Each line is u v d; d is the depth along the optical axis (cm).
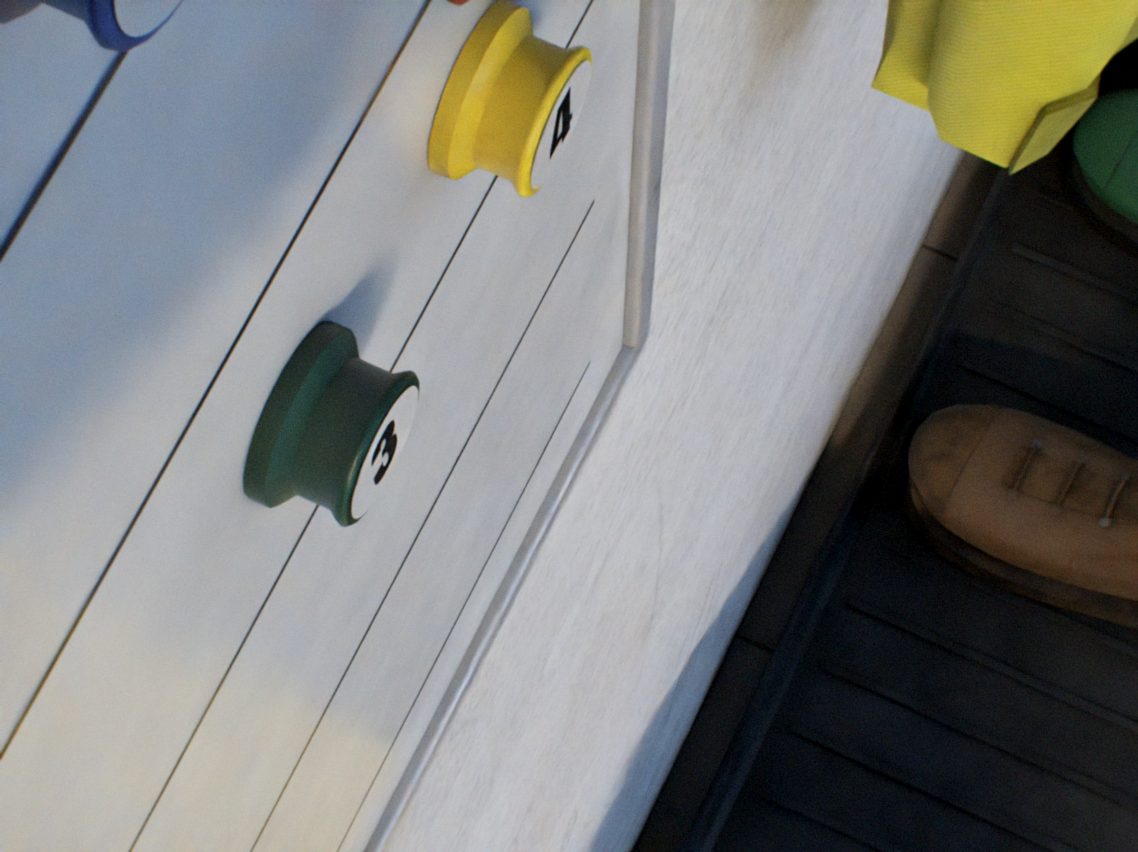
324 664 60.4
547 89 49.1
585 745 131.4
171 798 52.4
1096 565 186.5
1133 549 184.6
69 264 35.2
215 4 36.2
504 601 78.5
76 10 28.2
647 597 129.5
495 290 60.7
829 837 189.0
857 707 192.3
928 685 192.9
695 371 110.7
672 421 110.6
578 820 143.7
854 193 141.0
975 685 193.0
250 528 49.4
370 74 44.4
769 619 194.9
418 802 90.2
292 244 44.2
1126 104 200.7
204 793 54.8
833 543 193.4
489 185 55.8
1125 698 192.7
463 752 95.0
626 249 74.6
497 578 77.6
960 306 203.0
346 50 42.6
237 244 41.6
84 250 35.5
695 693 182.3
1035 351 201.9
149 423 41.2
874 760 190.6
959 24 86.1
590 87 61.1
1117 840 189.2
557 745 120.5
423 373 57.4
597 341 76.5
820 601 194.8
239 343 43.9
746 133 96.1
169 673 48.4
